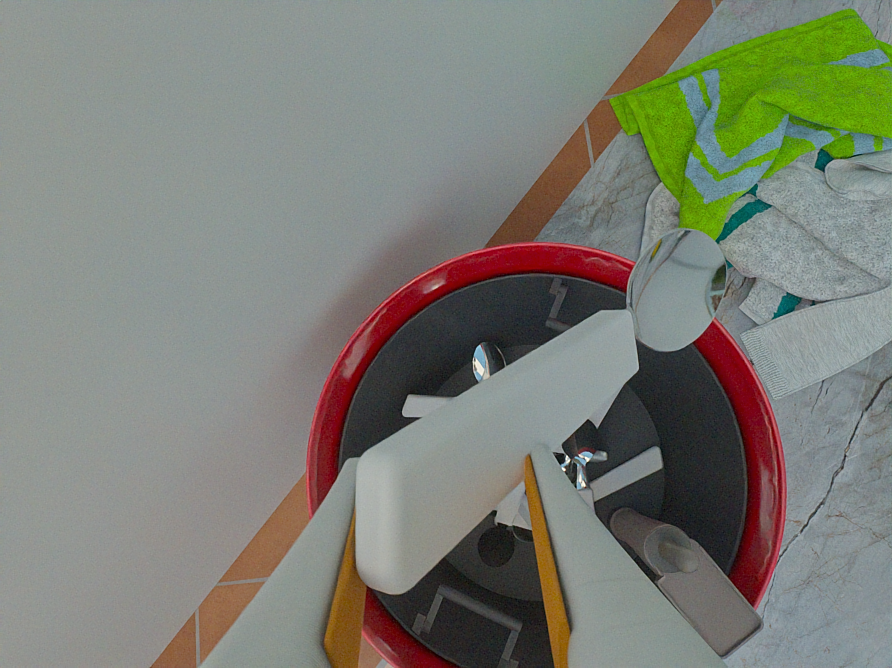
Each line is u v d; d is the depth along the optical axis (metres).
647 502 0.619
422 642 0.475
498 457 0.111
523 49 0.506
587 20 0.578
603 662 0.073
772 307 0.699
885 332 0.685
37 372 0.295
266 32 0.280
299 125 0.338
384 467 0.093
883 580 0.648
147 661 0.701
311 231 0.415
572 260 0.487
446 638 0.499
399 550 0.093
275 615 0.085
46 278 0.266
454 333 0.592
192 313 0.365
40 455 0.334
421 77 0.407
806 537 0.663
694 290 0.196
